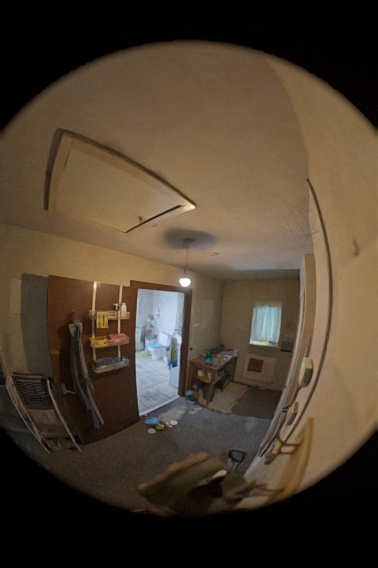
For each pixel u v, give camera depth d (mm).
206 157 366
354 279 147
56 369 748
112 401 1158
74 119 136
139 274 1751
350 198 110
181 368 2336
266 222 725
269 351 2549
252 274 2383
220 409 1856
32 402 455
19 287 686
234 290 3273
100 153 300
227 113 193
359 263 125
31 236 765
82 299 1073
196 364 2341
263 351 2629
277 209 583
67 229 882
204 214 738
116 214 735
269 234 865
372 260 85
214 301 3134
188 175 459
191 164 403
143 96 138
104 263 1401
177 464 131
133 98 138
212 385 2132
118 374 1310
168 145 321
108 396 1134
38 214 573
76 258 1159
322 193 247
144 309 4956
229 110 182
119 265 1542
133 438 1034
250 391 2345
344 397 80
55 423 568
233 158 354
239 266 1886
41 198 438
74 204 574
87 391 822
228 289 3371
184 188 538
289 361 2234
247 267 1899
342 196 137
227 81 91
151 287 1875
